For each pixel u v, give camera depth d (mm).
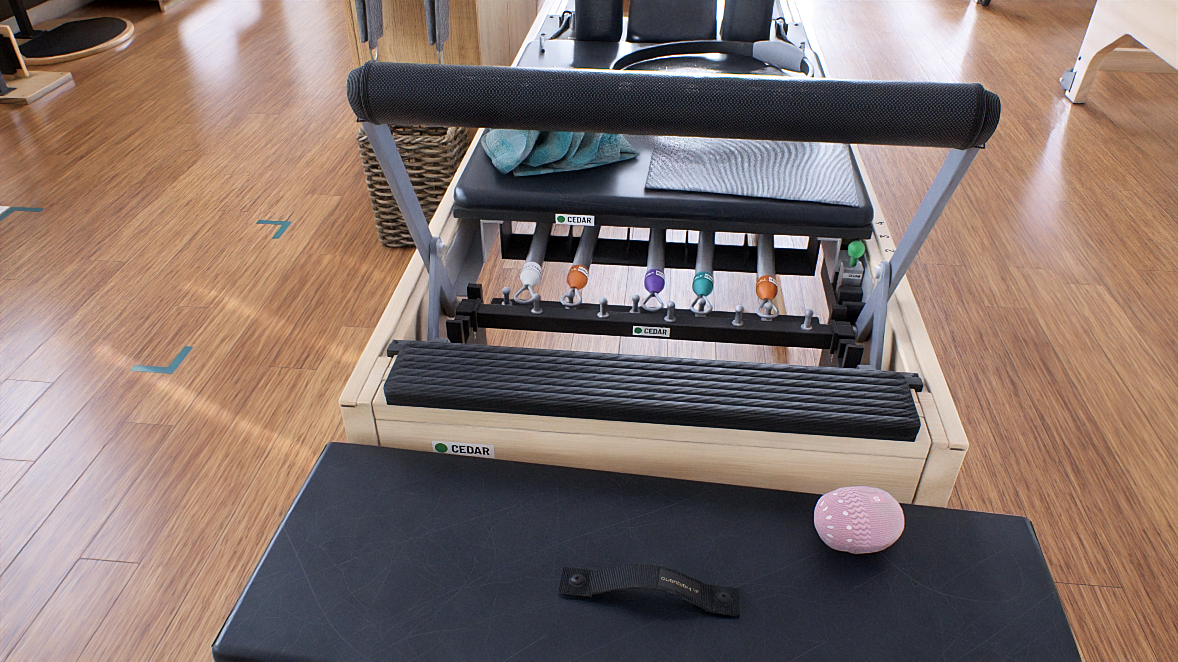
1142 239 2134
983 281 1975
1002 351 1758
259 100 2886
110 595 1270
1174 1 2320
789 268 1276
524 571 790
